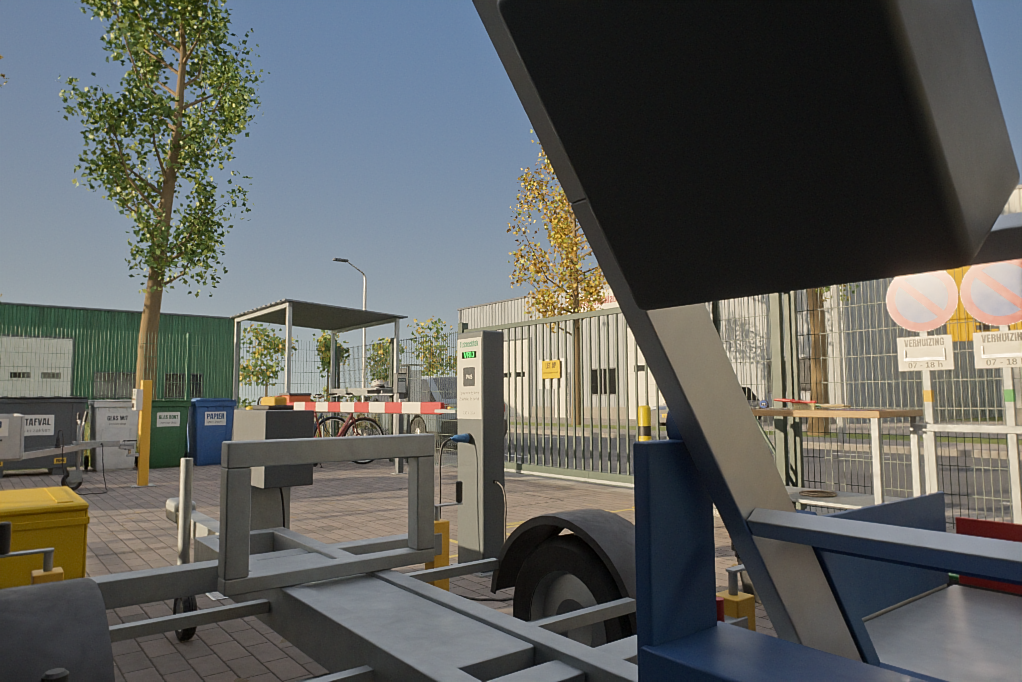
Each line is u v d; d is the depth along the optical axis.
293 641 1.697
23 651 1.135
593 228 0.827
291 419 2.759
